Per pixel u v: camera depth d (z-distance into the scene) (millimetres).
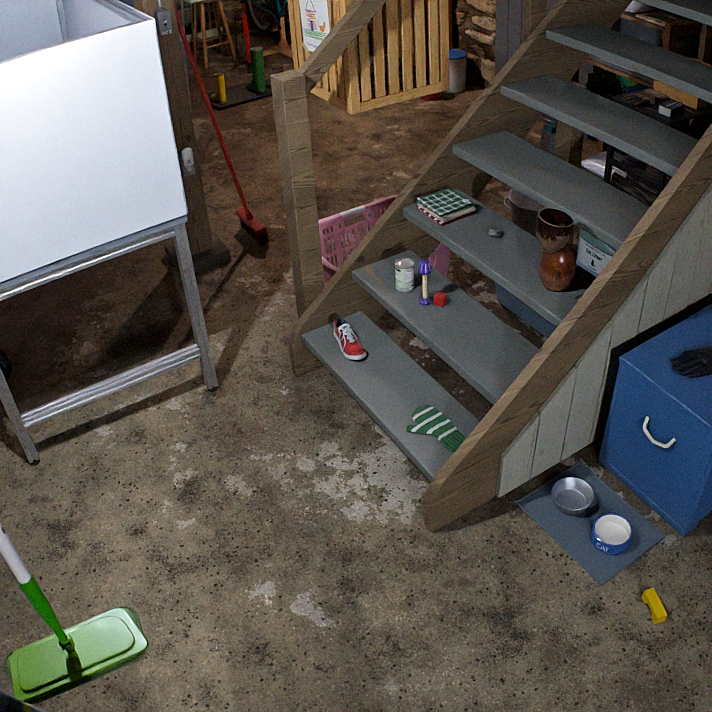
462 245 2573
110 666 1121
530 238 2586
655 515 2319
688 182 2120
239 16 6829
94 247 2358
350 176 4333
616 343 2318
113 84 2099
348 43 2398
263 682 1978
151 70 2137
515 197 3483
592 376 2342
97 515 2486
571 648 1983
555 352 2187
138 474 2629
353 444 2685
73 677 1095
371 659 2019
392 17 2493
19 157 2063
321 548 2339
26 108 1996
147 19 2064
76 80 2032
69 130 2103
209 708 1917
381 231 2820
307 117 2448
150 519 2465
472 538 2326
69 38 3478
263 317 3312
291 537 2380
